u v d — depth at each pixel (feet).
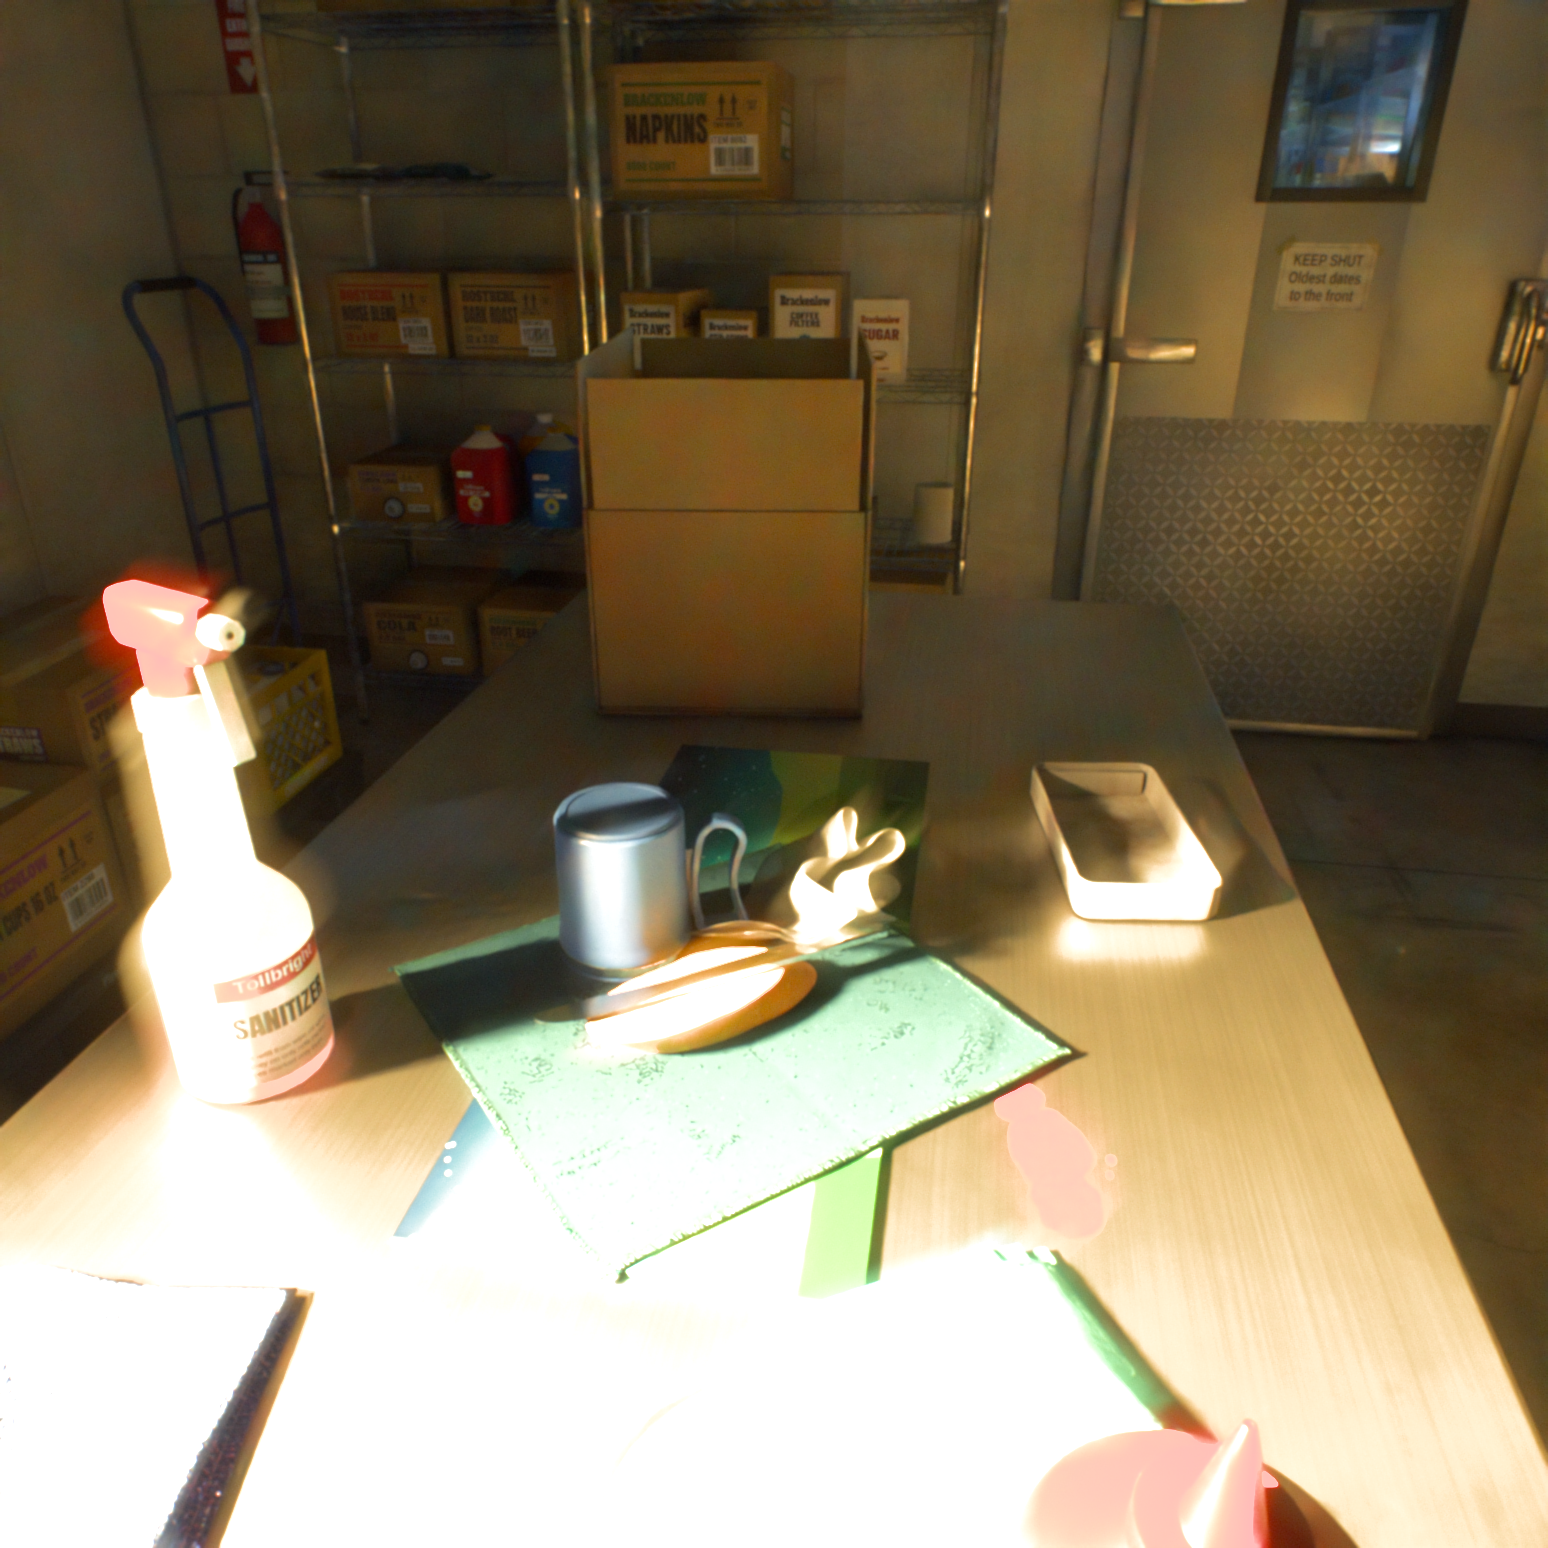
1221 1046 2.302
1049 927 2.683
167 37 10.389
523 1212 1.910
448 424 11.436
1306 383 9.667
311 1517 1.478
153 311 10.961
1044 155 9.602
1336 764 10.434
